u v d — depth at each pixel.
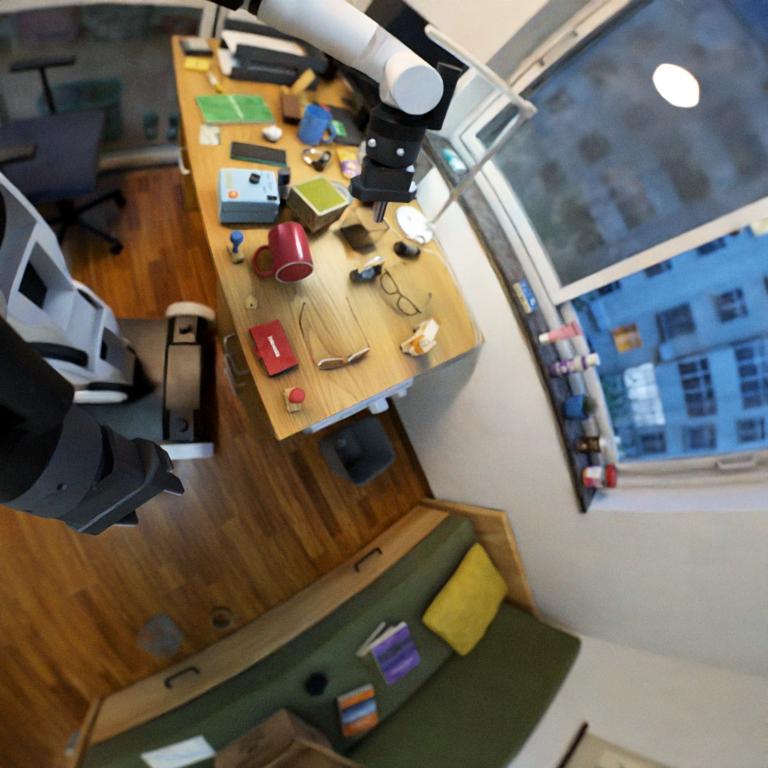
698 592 0.464
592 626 0.823
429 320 0.640
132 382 0.680
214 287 1.125
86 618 0.537
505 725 0.559
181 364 0.842
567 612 0.922
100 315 0.456
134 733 0.318
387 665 0.694
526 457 0.903
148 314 0.942
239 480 1.027
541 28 0.380
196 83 0.486
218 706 0.460
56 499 0.103
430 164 0.684
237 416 1.082
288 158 0.610
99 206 0.839
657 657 0.570
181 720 0.396
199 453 0.824
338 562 1.158
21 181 0.358
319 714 0.577
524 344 0.781
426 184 0.822
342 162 0.688
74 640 0.474
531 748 0.502
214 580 0.863
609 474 0.667
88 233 0.807
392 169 0.371
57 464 0.104
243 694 0.508
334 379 0.558
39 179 0.395
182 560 0.821
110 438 0.165
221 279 0.469
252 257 0.512
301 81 0.623
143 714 0.396
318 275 0.588
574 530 0.815
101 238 0.844
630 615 0.671
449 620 0.823
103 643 0.537
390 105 0.281
